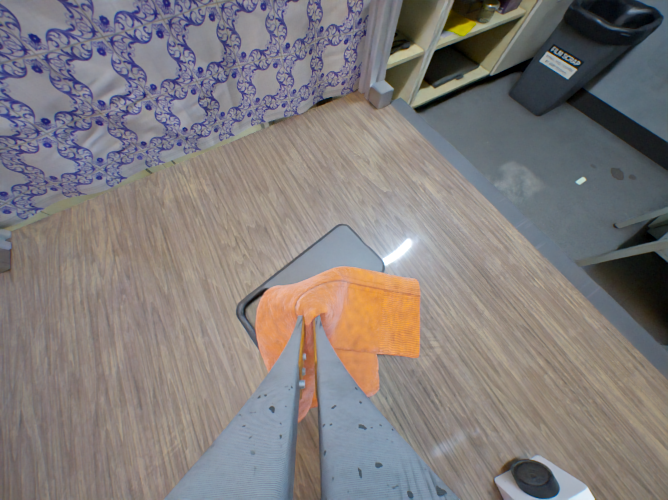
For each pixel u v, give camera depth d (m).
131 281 0.247
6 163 0.229
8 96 0.190
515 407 0.200
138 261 0.256
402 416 0.198
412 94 1.201
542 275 0.247
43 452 0.189
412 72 1.117
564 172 1.246
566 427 0.194
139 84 0.227
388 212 0.280
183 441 0.192
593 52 1.088
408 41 0.987
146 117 0.256
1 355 0.219
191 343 0.222
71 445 0.191
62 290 0.244
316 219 0.277
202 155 0.318
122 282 0.247
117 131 0.254
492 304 0.235
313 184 0.297
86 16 0.176
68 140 0.236
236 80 0.276
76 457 0.188
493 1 1.039
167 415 0.199
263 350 0.187
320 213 0.280
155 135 0.277
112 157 0.274
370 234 0.268
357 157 0.315
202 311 0.234
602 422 0.195
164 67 0.227
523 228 0.273
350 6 0.264
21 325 0.230
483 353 0.217
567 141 1.337
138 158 0.292
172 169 0.309
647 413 0.197
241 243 0.265
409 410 0.200
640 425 0.194
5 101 0.191
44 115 0.212
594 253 1.057
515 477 0.169
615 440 0.190
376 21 0.279
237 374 0.212
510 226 0.271
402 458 0.050
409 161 0.312
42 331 0.227
